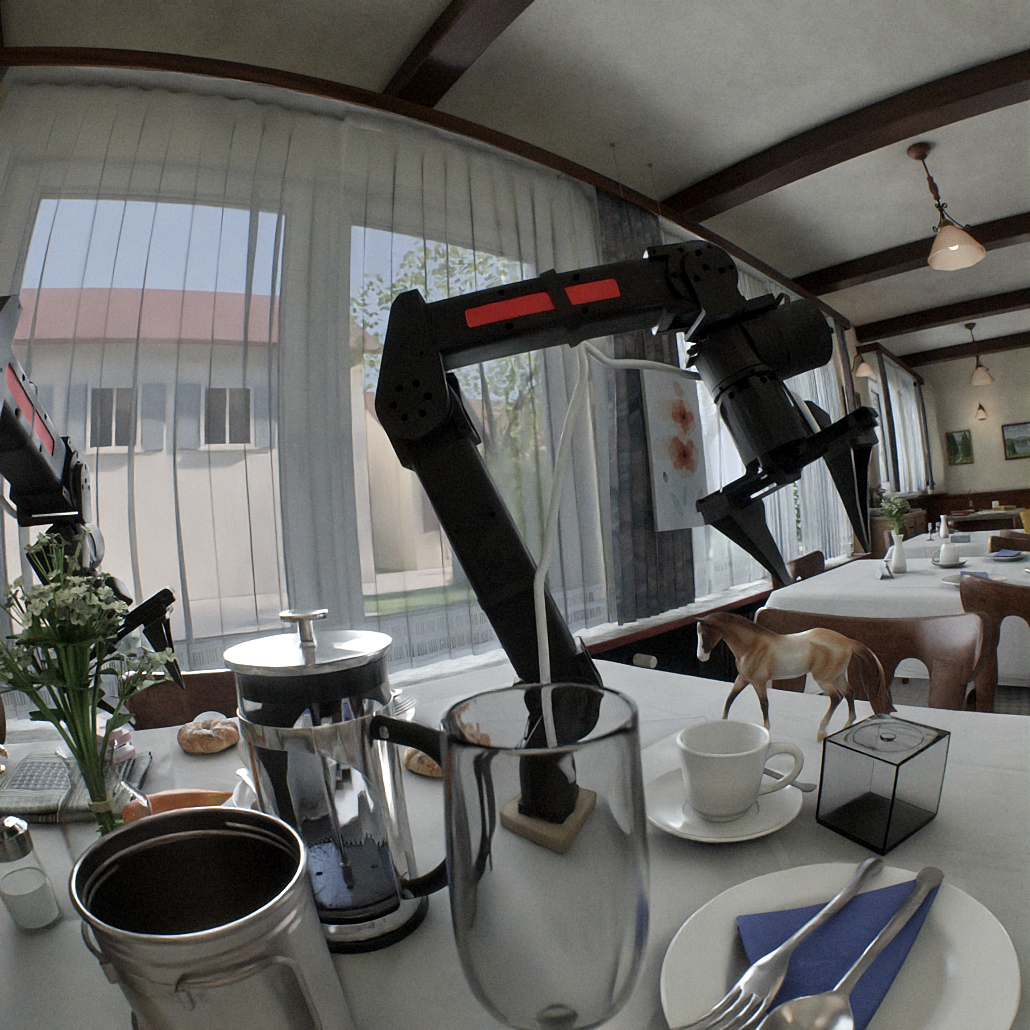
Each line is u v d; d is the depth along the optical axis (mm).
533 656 404
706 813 382
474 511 409
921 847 282
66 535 410
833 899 233
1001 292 3194
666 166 2236
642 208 2230
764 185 2137
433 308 413
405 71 1468
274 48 1291
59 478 379
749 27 1278
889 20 1068
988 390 4923
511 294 408
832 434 356
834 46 1279
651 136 2002
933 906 203
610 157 2177
